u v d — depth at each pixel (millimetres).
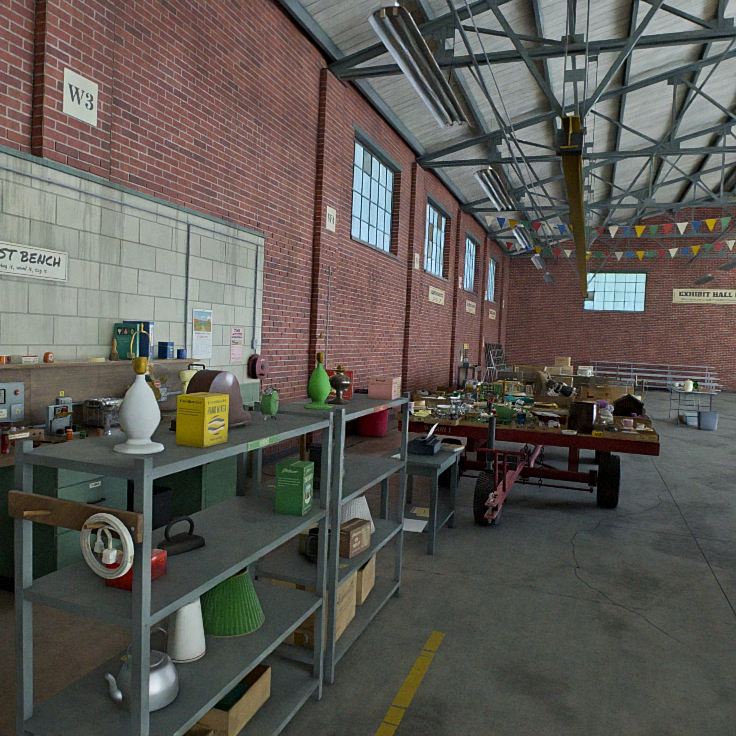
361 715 2487
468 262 18619
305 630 2824
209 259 5706
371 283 10173
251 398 6571
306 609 2433
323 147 7903
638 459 8554
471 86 9881
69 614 3236
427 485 6520
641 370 24616
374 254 10229
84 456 1595
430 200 13586
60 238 4089
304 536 3060
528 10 8034
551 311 25778
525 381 8464
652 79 10613
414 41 4774
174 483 4647
